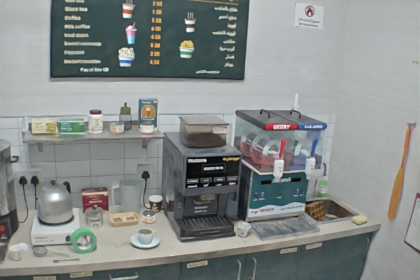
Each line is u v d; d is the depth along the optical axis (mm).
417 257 1915
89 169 2151
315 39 2396
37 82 1925
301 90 2468
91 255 1714
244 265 1981
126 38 1994
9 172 1724
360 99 2363
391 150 2119
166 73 2123
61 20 1853
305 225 2113
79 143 2090
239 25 2180
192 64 2157
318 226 2155
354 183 2450
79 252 1708
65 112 2021
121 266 1704
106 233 1931
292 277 2124
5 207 1713
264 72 2345
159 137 1960
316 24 2364
